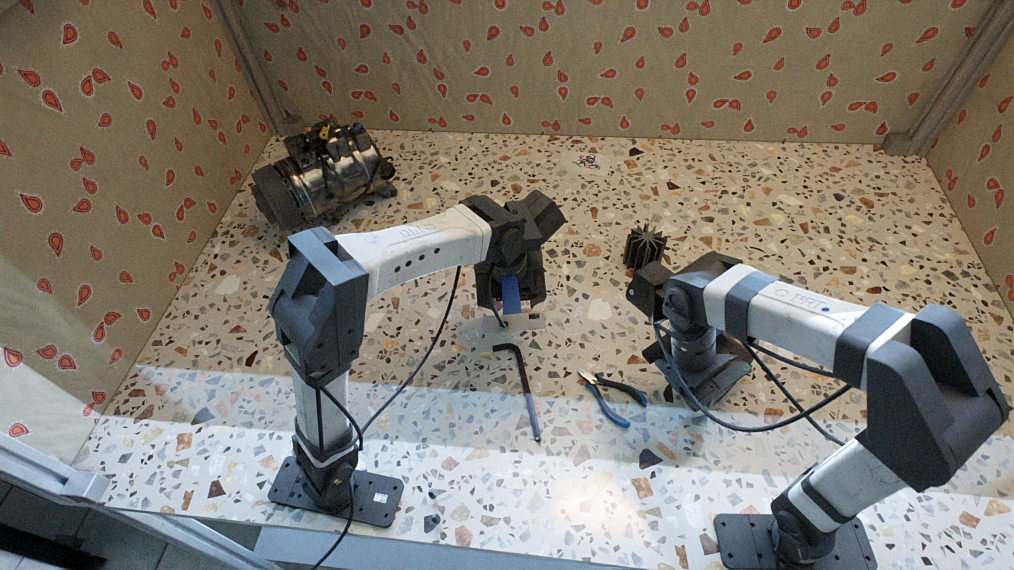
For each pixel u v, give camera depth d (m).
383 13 1.165
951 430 0.447
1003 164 1.015
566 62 1.202
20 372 0.802
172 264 1.089
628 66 1.193
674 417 0.892
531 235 0.721
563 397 0.923
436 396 0.937
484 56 1.214
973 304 0.996
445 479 0.849
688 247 1.113
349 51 1.245
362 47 1.233
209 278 1.127
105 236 0.930
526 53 1.197
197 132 1.138
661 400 0.911
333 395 0.616
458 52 1.214
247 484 0.861
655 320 0.721
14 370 0.793
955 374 0.463
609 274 1.080
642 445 0.866
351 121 1.398
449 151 1.341
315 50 1.253
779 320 0.541
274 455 0.887
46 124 0.818
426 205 1.228
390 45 1.221
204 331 1.046
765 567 0.745
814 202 1.172
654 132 1.316
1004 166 1.013
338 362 0.587
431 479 0.850
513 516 0.811
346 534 0.818
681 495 0.817
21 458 0.780
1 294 0.769
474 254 0.669
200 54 1.134
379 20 1.178
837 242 1.101
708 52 1.148
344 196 1.134
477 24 1.159
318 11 1.180
